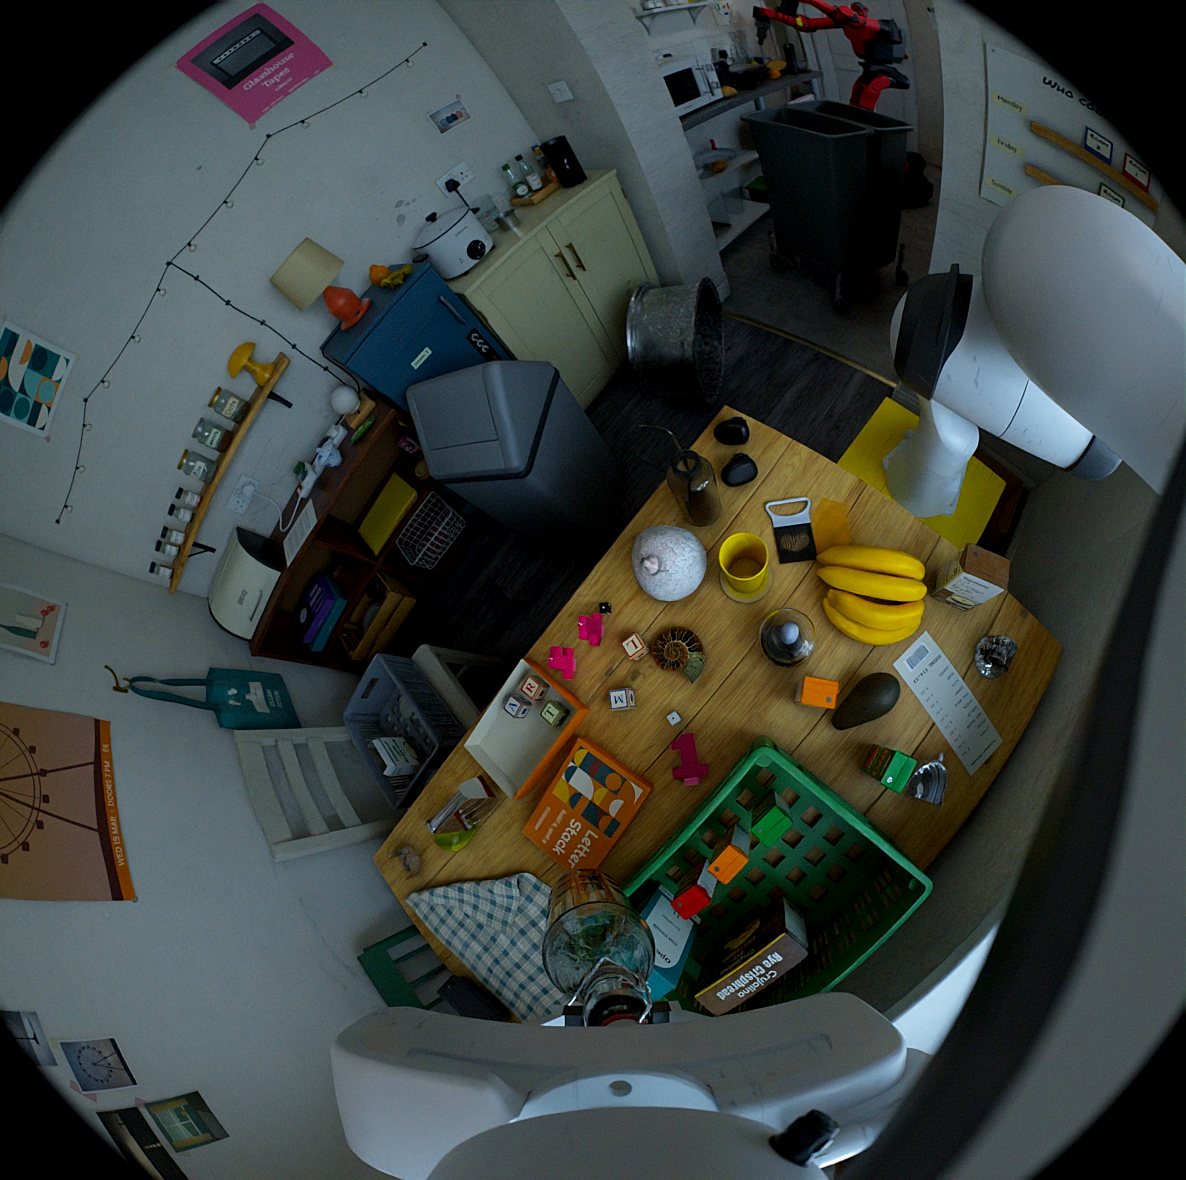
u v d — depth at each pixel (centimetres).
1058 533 59.8
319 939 65.9
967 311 15.0
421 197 90.8
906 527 55.1
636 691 68.3
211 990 35.5
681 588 61.4
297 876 76.3
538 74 59.3
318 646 150.0
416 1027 10.0
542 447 109.1
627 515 159.6
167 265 48.6
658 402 165.2
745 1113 5.2
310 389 114.6
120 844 41.0
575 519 133.2
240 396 96.3
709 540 68.6
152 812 54.4
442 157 82.4
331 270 76.9
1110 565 34.0
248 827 75.9
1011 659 40.3
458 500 180.9
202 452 96.2
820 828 51.0
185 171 30.4
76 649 56.9
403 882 79.5
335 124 51.2
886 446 69.9
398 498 146.6
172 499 95.1
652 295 121.1
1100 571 37.0
